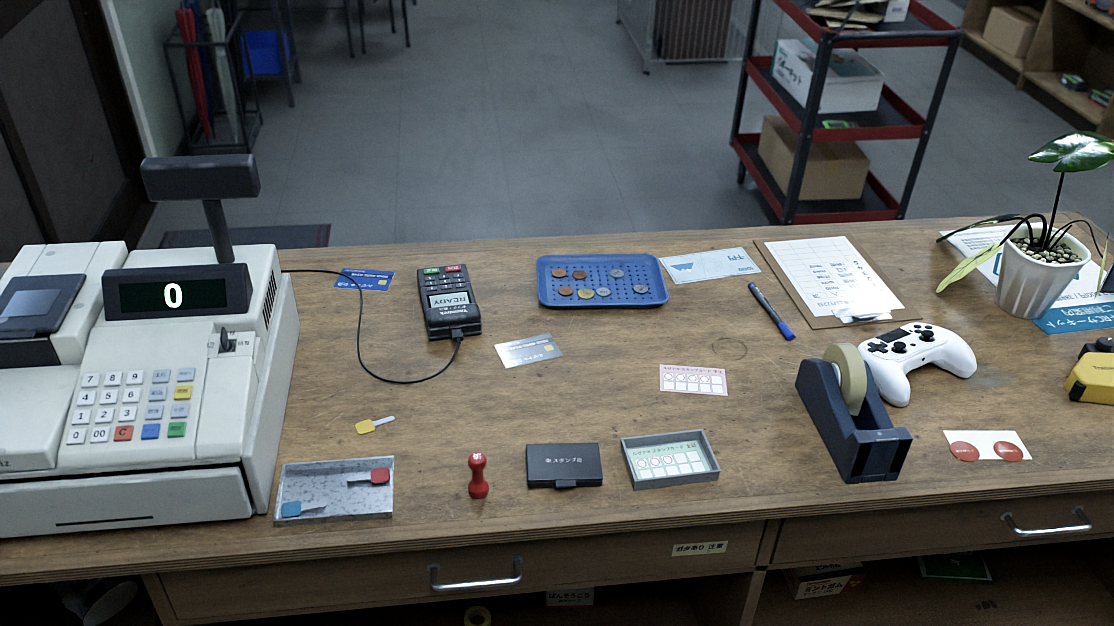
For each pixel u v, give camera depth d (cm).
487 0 540.0
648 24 433.4
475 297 131.7
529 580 106.3
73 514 91.1
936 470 105.2
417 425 109.4
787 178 314.9
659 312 129.7
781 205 312.8
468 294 128.1
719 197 345.3
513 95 422.2
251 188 103.1
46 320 95.8
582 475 101.1
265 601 102.3
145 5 325.0
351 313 127.7
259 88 421.9
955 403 115.0
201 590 99.6
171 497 91.4
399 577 102.7
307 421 109.5
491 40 482.9
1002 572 151.0
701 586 137.6
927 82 447.9
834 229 150.2
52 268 105.4
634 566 107.3
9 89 236.8
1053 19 420.2
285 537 95.0
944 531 111.1
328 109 404.1
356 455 105.0
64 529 92.3
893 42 264.1
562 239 145.5
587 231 322.3
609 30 500.7
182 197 102.7
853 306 131.4
